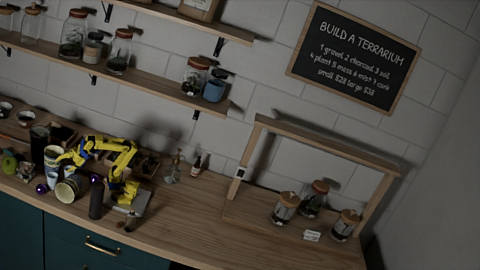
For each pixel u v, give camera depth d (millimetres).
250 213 1631
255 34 1562
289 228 1626
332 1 1467
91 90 1734
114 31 1596
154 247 1298
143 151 1805
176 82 1675
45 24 1595
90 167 1549
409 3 1428
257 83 1659
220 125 1763
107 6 1545
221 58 1621
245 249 1449
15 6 1559
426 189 1642
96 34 1512
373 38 1507
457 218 1328
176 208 1527
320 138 1539
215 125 1765
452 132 1559
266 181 1878
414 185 1768
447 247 1324
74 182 1318
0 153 1366
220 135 1786
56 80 1723
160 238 1344
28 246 1408
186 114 1752
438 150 1641
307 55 1571
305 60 1581
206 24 1428
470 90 1490
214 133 1784
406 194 1818
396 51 1520
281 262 1447
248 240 1503
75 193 1303
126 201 1411
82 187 1421
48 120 1732
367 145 1746
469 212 1264
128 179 1577
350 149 1551
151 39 1604
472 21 1422
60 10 1561
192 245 1371
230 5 1514
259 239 1531
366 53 1540
